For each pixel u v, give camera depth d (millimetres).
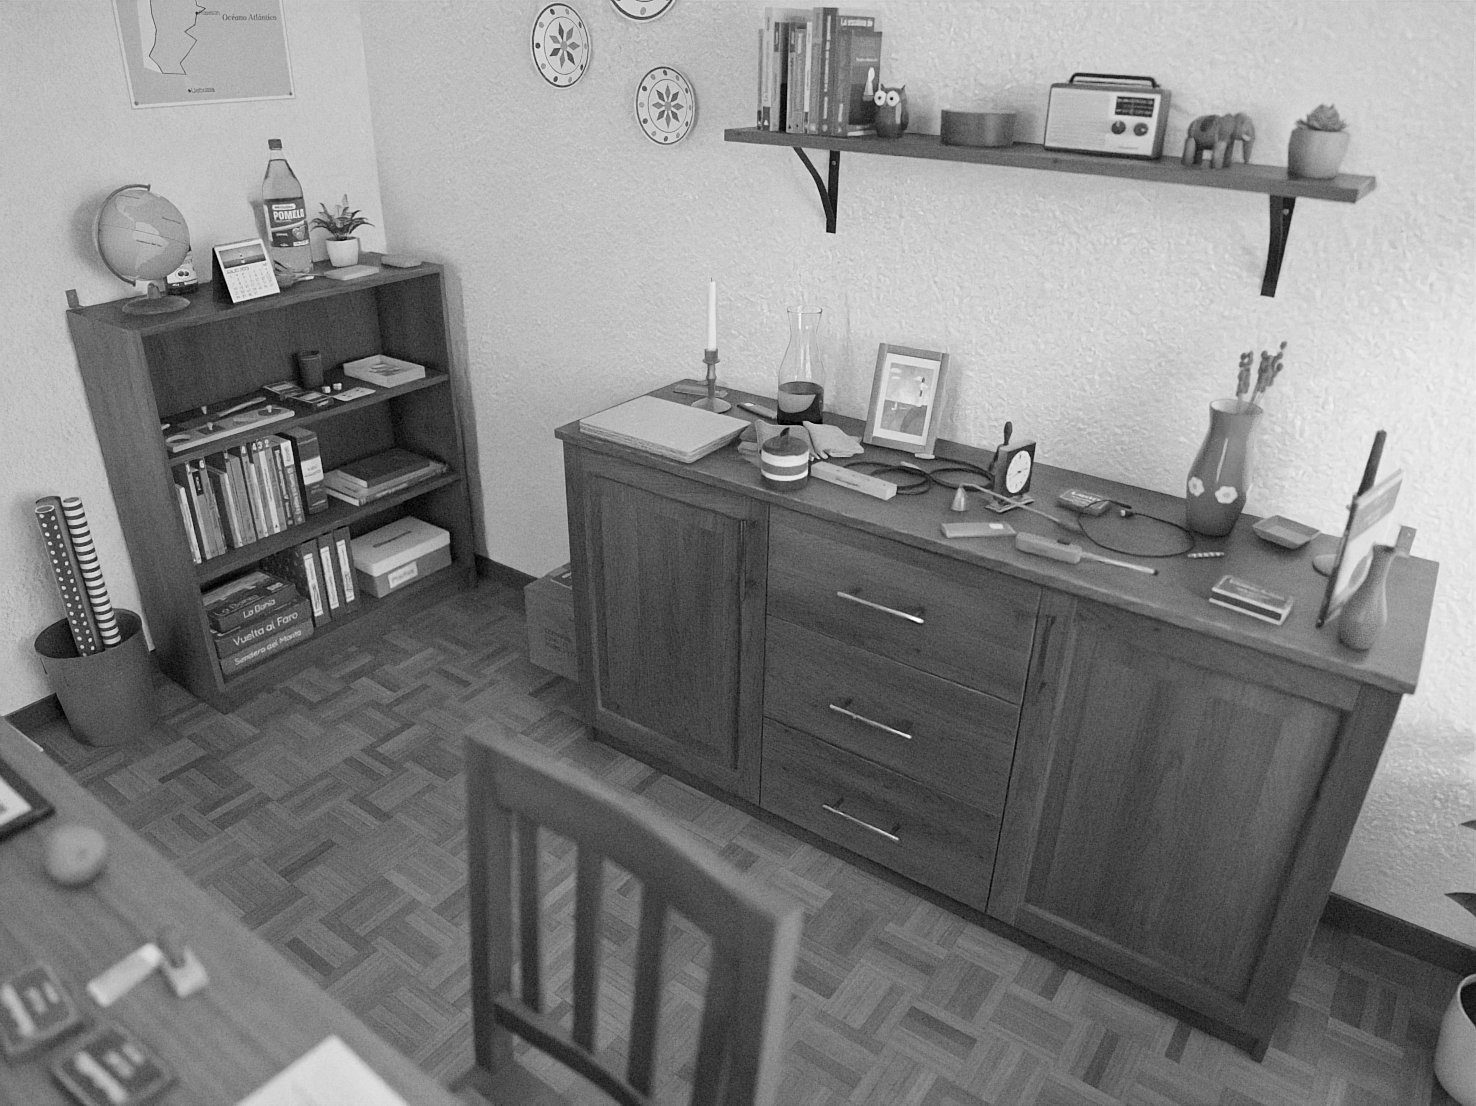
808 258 2203
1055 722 1722
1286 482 1800
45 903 1046
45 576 2460
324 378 2857
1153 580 1601
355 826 2251
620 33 2270
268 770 2413
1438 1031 1797
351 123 2803
